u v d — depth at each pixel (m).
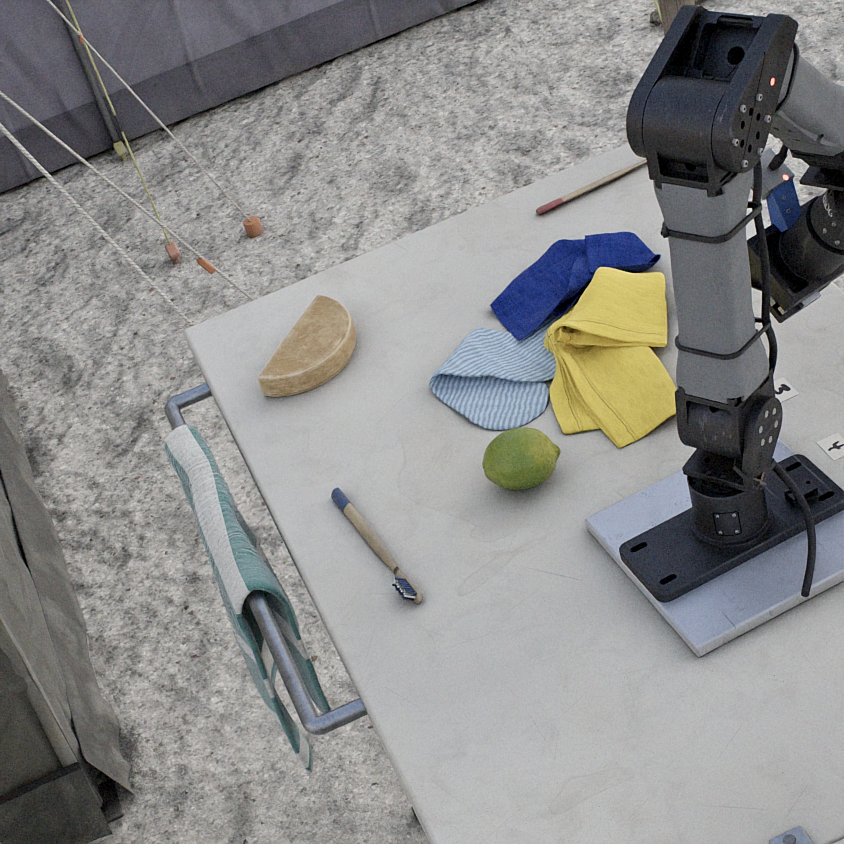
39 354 3.494
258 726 2.589
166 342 3.417
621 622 1.473
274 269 3.522
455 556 1.583
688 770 1.341
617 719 1.395
